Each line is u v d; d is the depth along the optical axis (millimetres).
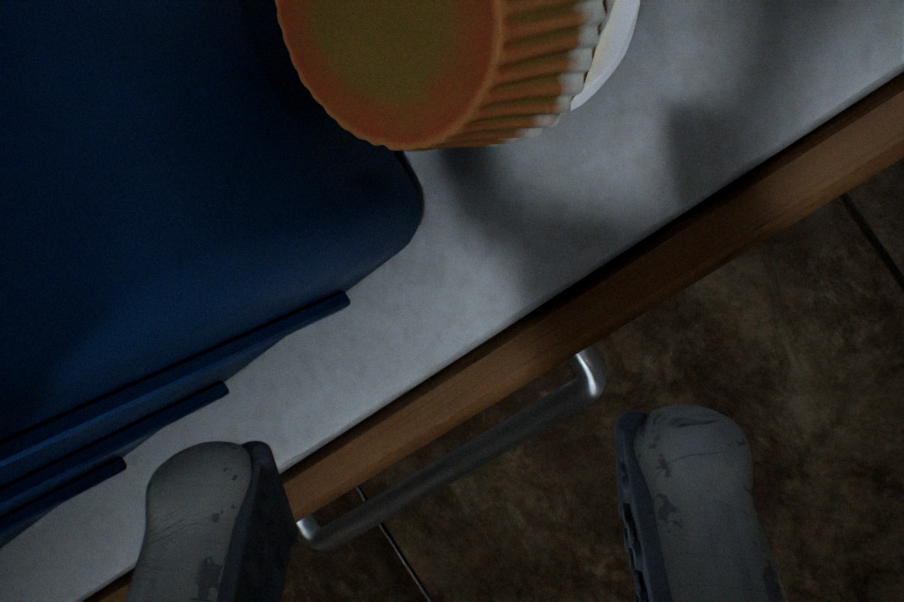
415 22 202
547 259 261
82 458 257
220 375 289
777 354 1042
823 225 995
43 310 172
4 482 237
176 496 119
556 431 1172
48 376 173
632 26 220
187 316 199
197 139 218
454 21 196
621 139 246
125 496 348
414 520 1288
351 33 213
